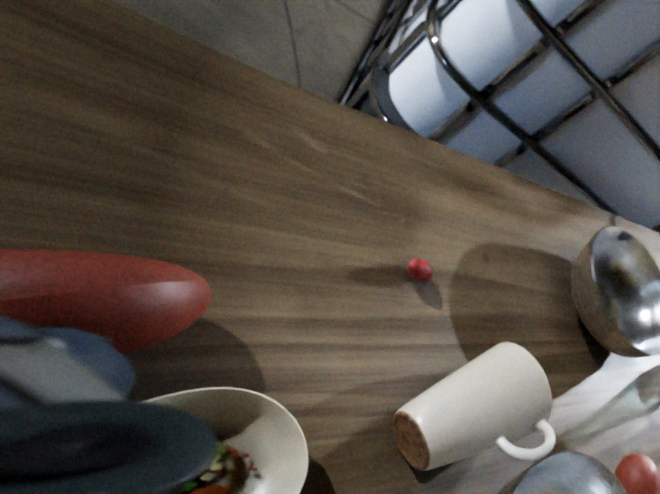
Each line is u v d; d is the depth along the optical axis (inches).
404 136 21.73
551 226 28.43
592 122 43.55
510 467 19.80
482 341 21.03
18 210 12.46
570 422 23.62
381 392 16.59
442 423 15.40
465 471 18.08
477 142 44.82
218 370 13.12
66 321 10.39
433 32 37.71
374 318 17.39
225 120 15.77
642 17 36.26
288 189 16.46
